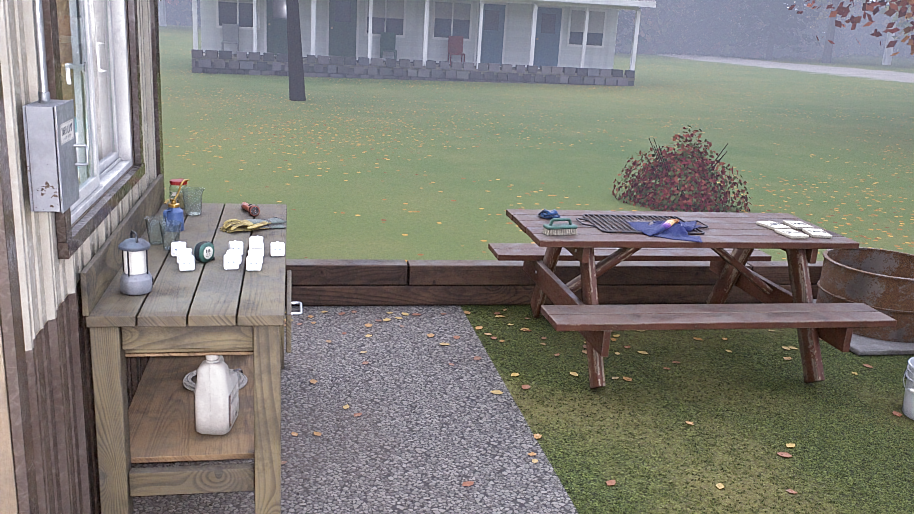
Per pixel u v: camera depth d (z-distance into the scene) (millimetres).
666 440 3949
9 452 2077
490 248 5451
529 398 4308
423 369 4588
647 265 5818
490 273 5616
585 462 3706
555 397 4336
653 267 5819
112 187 3226
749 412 4292
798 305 4588
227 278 3111
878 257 5923
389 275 5500
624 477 3602
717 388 4559
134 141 3661
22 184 2126
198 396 3063
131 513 2936
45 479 2339
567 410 4198
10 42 2032
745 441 3982
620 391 4452
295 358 4635
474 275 5599
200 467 2936
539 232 4540
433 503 3327
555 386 4467
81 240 2624
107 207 2995
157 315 2706
